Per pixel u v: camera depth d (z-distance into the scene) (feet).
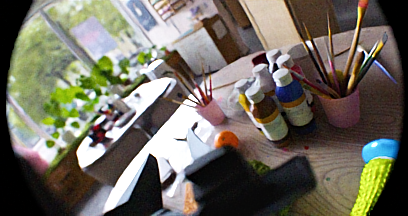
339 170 0.927
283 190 0.253
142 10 11.872
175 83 4.954
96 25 11.625
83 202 7.780
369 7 6.079
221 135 1.556
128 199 0.389
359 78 0.857
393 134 0.841
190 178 0.282
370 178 0.625
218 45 8.937
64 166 7.929
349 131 1.056
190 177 0.281
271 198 0.267
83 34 11.084
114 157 3.785
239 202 0.264
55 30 9.899
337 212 0.775
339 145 1.035
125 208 0.369
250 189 0.252
